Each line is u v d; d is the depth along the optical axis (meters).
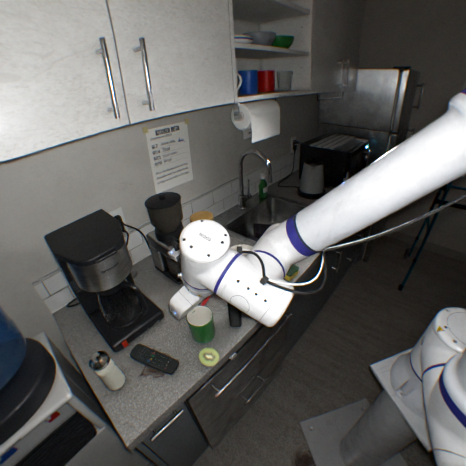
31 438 0.672
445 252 2.226
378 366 0.699
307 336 1.701
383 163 0.383
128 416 0.557
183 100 0.668
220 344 0.745
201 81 0.688
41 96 0.415
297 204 1.480
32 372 0.605
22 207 0.700
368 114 1.685
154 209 0.840
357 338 1.629
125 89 0.537
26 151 0.427
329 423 1.176
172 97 0.639
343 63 1.273
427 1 1.595
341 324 1.751
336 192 0.457
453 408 0.359
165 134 1.029
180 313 0.615
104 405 0.580
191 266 0.488
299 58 1.113
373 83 1.559
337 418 1.192
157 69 0.576
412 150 0.342
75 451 0.676
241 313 0.782
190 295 0.634
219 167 1.341
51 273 0.826
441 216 2.133
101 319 0.786
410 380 0.584
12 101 0.385
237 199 1.531
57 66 0.417
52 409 0.584
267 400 1.339
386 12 1.752
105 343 0.753
